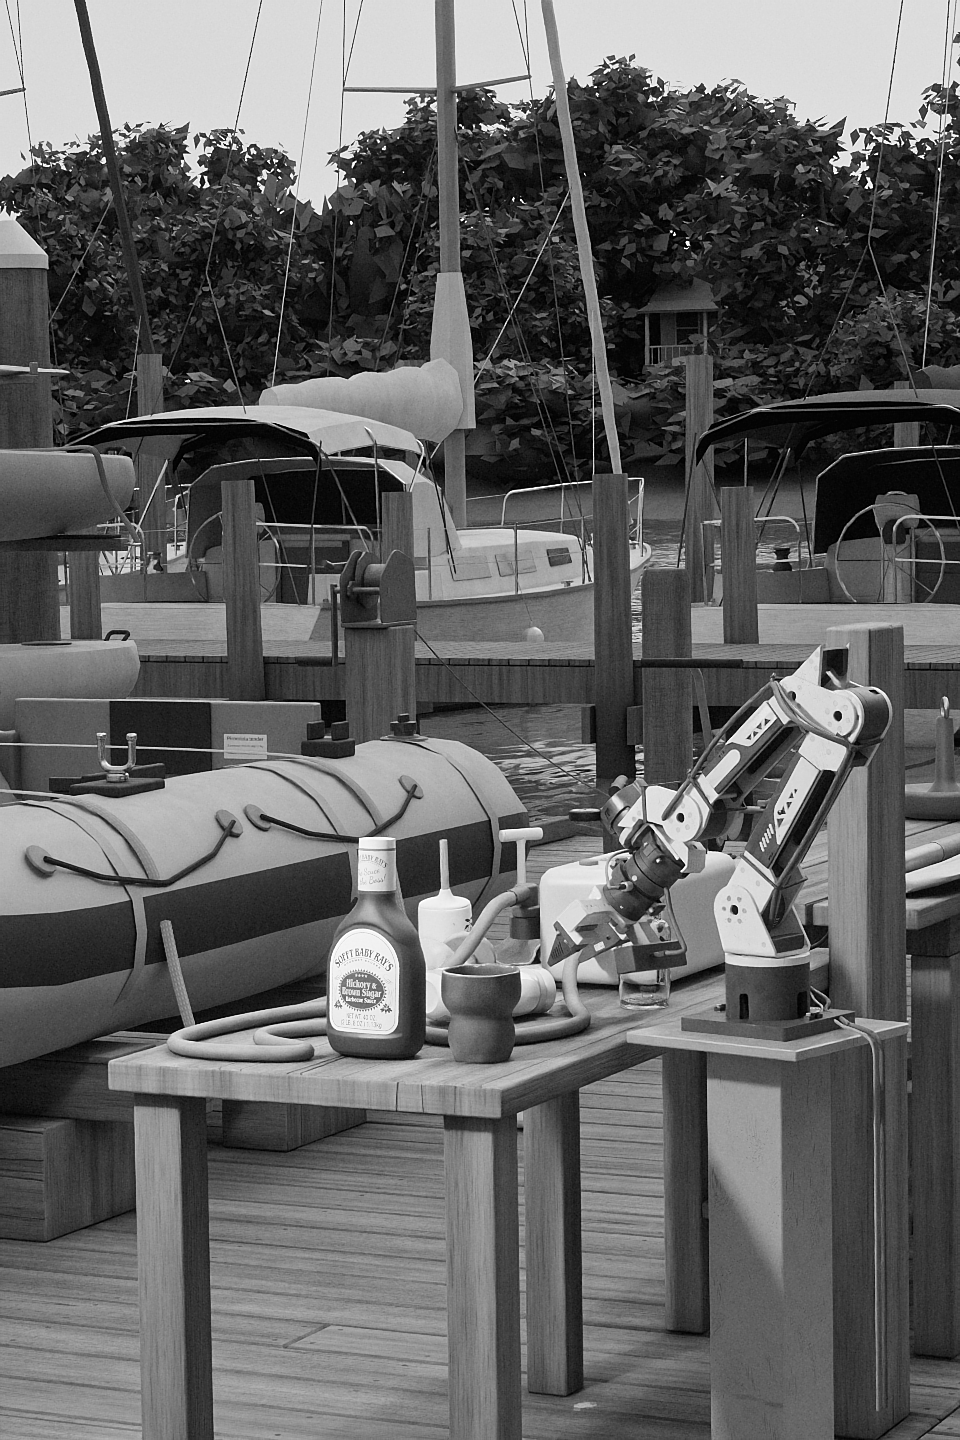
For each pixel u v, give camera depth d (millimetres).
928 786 6007
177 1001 5819
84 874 5669
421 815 6727
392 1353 5037
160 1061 3847
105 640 12296
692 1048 3855
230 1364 4992
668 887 4005
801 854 3842
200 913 5938
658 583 15498
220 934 5999
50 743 7399
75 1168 5875
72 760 7379
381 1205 6057
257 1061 3831
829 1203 3945
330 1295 5397
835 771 3873
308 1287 5452
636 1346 5059
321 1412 4738
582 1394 4799
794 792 3841
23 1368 4991
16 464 11120
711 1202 3931
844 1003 4515
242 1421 4693
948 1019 4919
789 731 3919
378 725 9177
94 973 5658
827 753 3815
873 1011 4504
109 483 11740
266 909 6145
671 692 15525
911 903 4788
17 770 7424
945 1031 4922
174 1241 3862
